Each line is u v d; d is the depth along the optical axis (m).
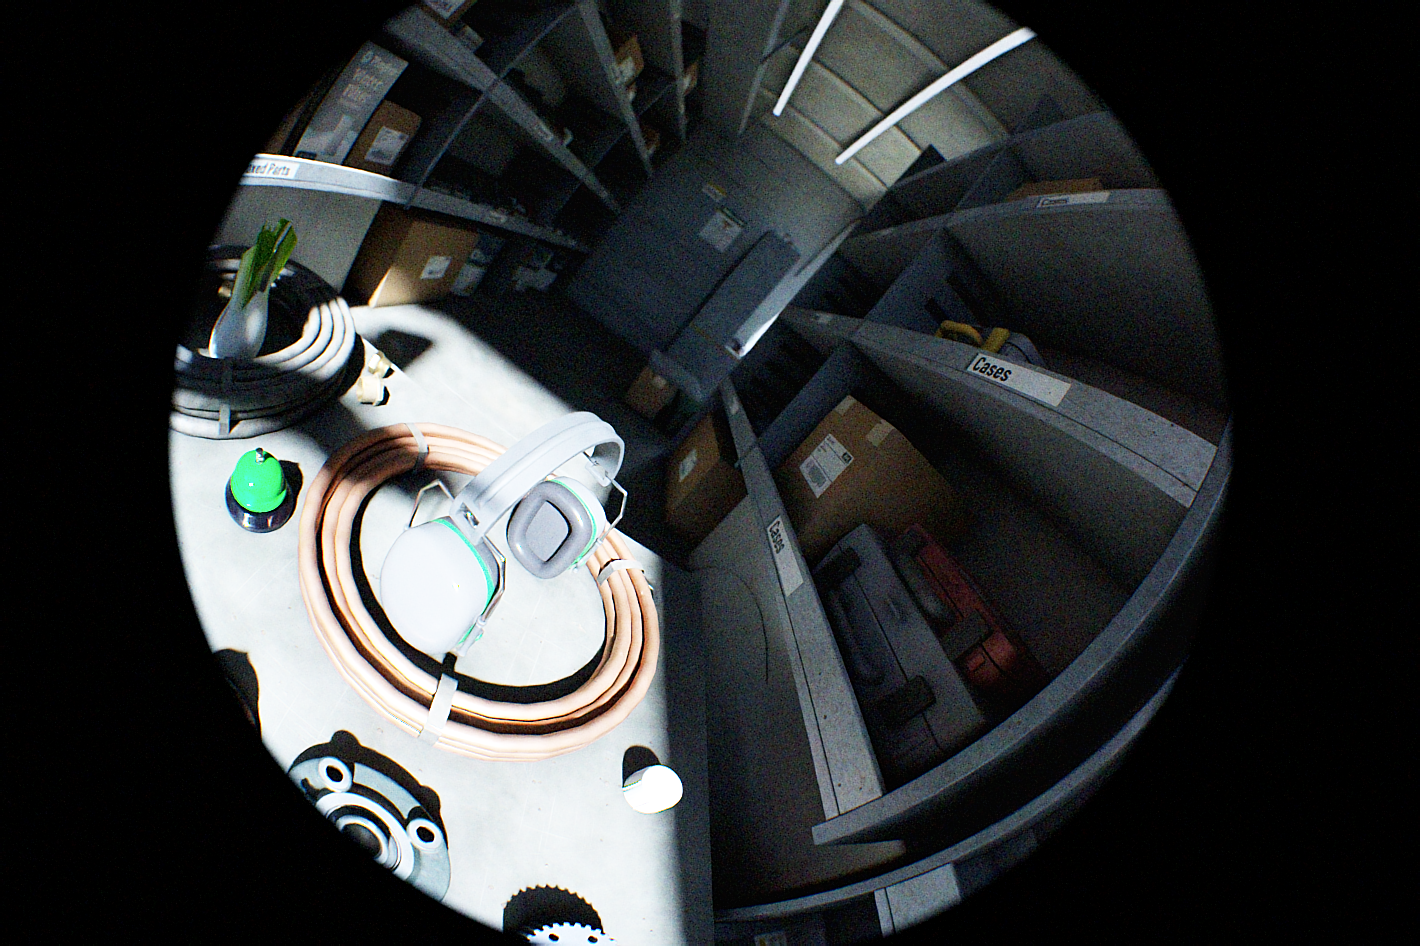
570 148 1.509
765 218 2.578
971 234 0.626
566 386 1.529
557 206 1.613
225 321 0.195
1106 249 0.330
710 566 0.998
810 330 1.119
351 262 0.806
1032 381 0.315
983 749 0.167
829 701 0.305
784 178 2.459
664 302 2.786
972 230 0.611
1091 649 0.147
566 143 1.349
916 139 1.409
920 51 0.831
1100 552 0.356
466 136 1.087
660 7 0.835
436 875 0.098
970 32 0.589
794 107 1.856
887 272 1.175
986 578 0.582
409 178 0.703
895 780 0.267
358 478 0.292
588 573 0.474
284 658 0.147
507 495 0.231
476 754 0.202
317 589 0.181
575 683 0.331
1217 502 0.098
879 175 1.978
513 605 0.358
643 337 2.872
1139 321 0.358
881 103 1.329
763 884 0.280
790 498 0.702
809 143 2.184
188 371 0.142
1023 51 0.501
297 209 0.482
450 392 0.957
